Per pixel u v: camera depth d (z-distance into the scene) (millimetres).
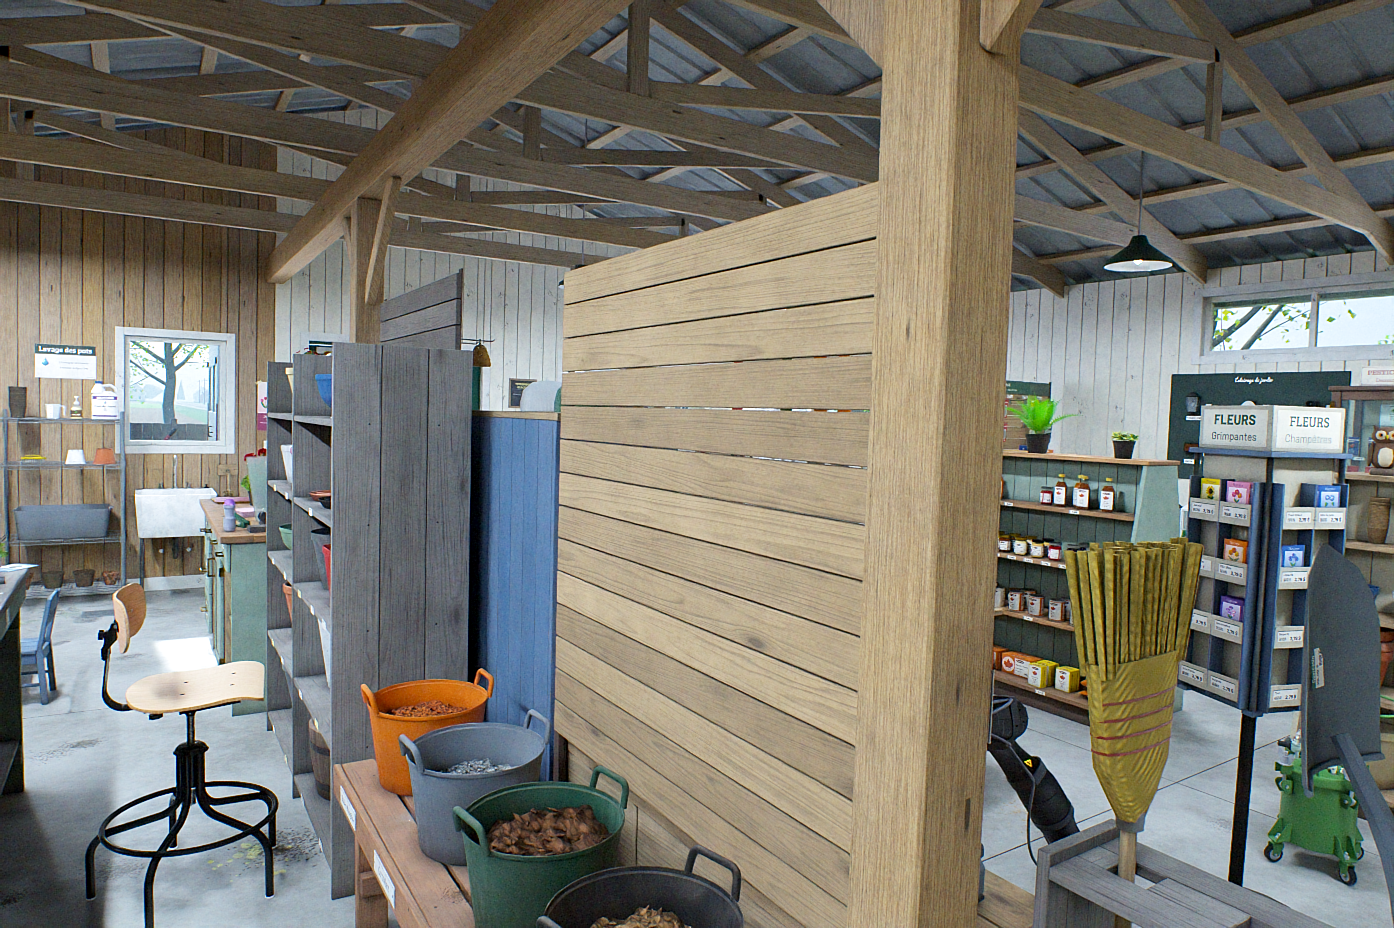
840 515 1478
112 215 6727
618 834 1758
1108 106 3573
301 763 3425
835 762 1489
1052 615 4785
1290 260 5893
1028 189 6142
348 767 2563
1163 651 1287
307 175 7484
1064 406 7386
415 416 2774
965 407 1178
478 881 1688
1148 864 1304
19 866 2820
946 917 1225
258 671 2910
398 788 2388
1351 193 4941
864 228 1427
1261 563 2478
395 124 3605
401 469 2760
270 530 4069
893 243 1222
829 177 6819
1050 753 4145
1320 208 4721
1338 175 4831
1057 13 3359
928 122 1166
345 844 2732
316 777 3222
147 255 6874
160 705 2573
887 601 1234
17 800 3286
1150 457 6748
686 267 1890
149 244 6877
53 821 3137
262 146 7277
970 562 1203
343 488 2667
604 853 1709
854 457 1449
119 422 6824
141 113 3729
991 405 1207
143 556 6524
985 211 1176
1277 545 2450
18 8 4380
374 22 5352
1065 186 5961
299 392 3342
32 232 6453
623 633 2140
